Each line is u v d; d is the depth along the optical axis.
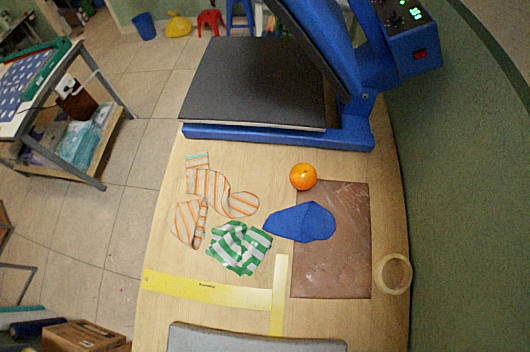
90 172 1.245
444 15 0.363
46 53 0.909
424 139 0.490
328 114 0.656
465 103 0.340
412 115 0.548
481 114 0.299
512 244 0.215
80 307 1.037
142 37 2.082
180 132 0.634
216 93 0.556
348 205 0.537
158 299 0.444
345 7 0.903
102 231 1.259
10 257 1.122
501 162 0.254
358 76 0.387
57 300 1.037
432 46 0.329
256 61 0.609
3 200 1.330
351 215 0.526
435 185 0.437
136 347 0.391
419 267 0.450
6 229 1.158
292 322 0.427
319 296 0.450
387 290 0.426
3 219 1.190
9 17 1.549
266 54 0.624
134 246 1.227
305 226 0.510
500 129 0.256
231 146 0.611
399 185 0.557
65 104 1.149
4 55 0.530
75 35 2.453
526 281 0.174
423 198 0.480
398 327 0.407
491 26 0.240
